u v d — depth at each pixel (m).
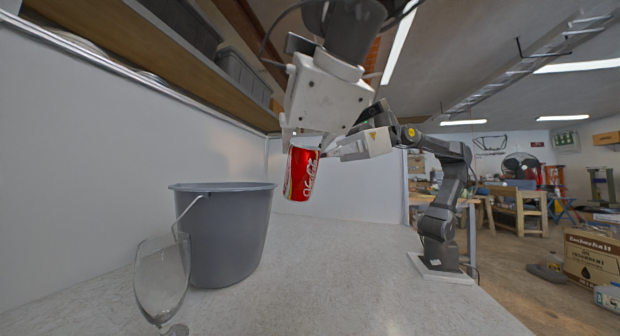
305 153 0.246
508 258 1.566
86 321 0.219
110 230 0.362
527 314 0.861
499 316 0.247
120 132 0.386
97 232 0.338
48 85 0.265
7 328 0.190
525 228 2.172
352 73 0.155
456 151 0.433
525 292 1.051
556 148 4.006
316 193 0.992
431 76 2.190
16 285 0.224
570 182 3.691
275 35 1.600
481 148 4.740
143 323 0.234
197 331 0.232
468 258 1.339
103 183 0.353
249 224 0.355
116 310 0.250
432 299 0.305
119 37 0.584
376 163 0.892
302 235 0.669
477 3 1.155
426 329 0.239
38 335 0.186
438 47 1.664
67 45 0.279
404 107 3.268
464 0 1.148
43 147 0.262
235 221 0.330
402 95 2.776
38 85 0.253
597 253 0.953
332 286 0.355
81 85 0.312
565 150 3.811
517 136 4.453
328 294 0.329
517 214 2.157
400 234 0.681
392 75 2.221
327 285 0.358
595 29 1.015
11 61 0.223
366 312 0.281
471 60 1.810
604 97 2.238
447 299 0.301
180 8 0.642
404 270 0.413
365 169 0.909
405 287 0.346
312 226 0.791
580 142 3.461
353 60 0.150
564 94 2.295
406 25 1.380
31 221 0.245
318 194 0.987
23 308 0.221
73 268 0.294
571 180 3.668
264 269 0.417
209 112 0.653
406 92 2.668
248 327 0.247
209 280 0.319
